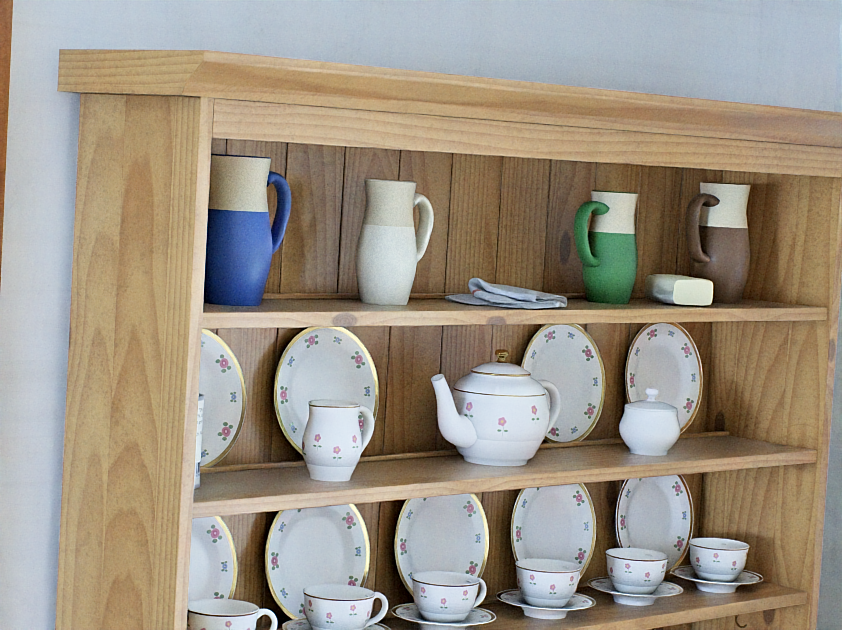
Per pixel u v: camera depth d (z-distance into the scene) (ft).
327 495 8.550
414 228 9.729
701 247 10.583
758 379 11.058
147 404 8.155
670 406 10.244
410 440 9.832
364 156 9.482
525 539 10.349
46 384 8.574
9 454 8.485
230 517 9.143
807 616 10.845
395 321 8.719
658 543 11.022
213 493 8.328
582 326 10.569
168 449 8.062
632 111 9.439
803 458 10.718
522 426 9.483
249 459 9.186
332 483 8.759
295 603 9.309
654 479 11.003
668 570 11.018
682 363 11.054
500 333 10.176
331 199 9.372
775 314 10.454
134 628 8.223
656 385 10.918
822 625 12.090
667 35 10.981
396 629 9.407
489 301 9.345
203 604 8.687
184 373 7.988
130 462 8.236
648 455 10.210
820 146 10.537
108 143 8.328
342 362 9.459
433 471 9.266
